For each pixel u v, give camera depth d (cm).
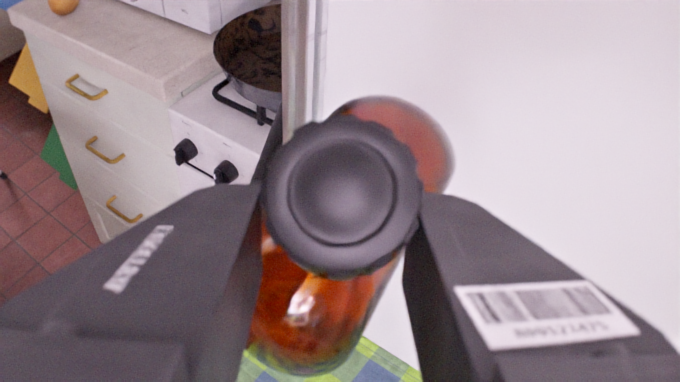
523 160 27.5
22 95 222.0
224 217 10.8
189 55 82.2
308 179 10.1
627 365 5.6
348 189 9.9
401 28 27.5
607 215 26.0
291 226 10.0
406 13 26.7
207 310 7.6
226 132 75.7
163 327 7.1
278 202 10.1
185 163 85.8
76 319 7.1
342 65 31.6
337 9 29.3
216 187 12.4
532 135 26.3
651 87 20.8
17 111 213.9
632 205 24.7
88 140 106.8
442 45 26.5
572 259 29.1
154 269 8.6
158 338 6.9
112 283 8.1
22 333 5.7
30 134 203.3
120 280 8.2
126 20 90.3
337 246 9.9
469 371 6.8
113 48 83.5
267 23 85.7
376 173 10.1
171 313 7.5
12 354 5.3
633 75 21.0
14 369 5.0
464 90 27.3
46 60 101.7
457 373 7.4
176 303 7.7
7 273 155.9
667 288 25.8
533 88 24.7
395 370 47.5
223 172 76.3
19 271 156.8
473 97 27.2
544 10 22.0
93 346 5.6
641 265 26.2
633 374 5.4
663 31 19.0
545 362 5.7
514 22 23.3
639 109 21.7
